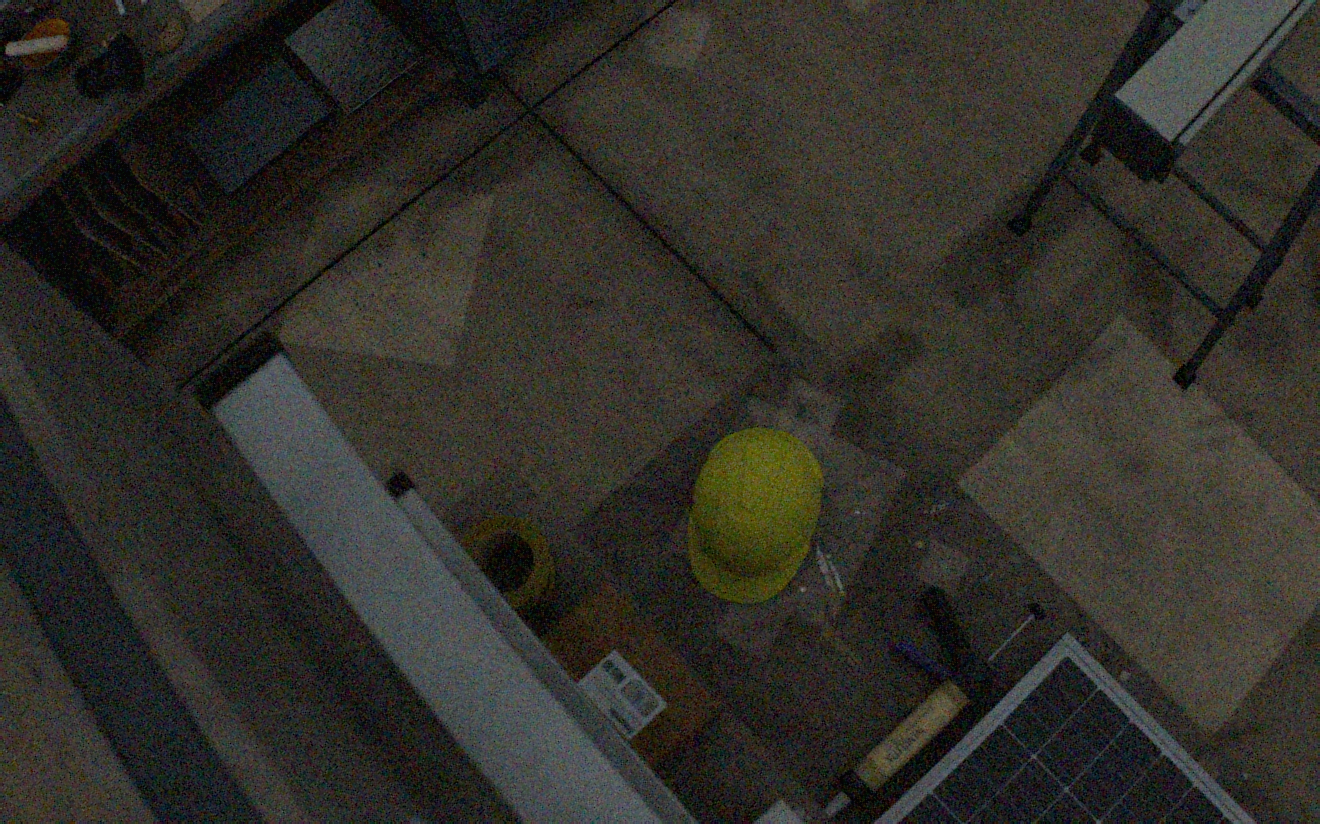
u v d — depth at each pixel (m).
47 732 2.690
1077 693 1.691
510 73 3.431
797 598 1.870
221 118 3.177
